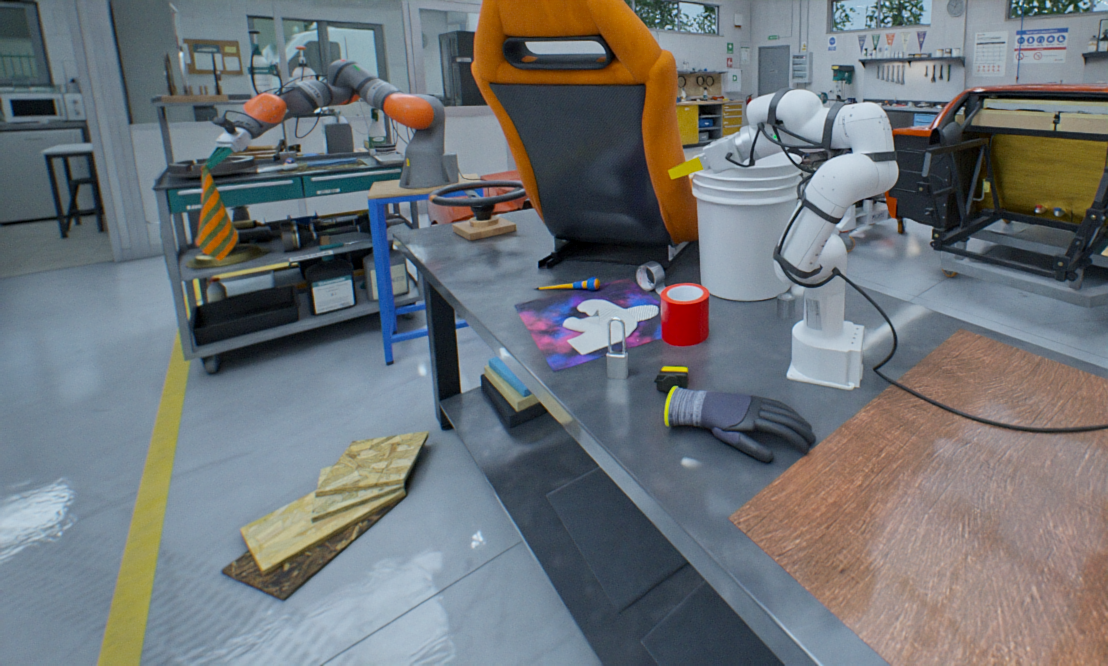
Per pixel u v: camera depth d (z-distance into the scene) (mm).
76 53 3477
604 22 1180
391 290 2655
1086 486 736
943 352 1096
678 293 1189
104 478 1719
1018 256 3942
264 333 2397
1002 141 3562
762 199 1293
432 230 1953
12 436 1916
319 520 1524
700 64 10781
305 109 2304
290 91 2269
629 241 1562
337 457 1820
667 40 10121
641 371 1021
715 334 1170
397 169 2658
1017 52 7807
